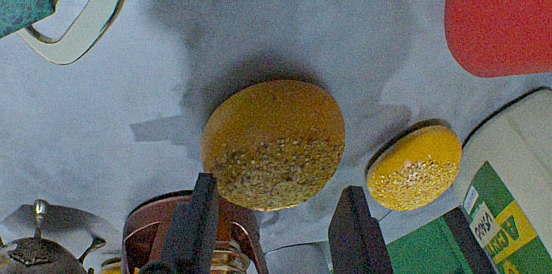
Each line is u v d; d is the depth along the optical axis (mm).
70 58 92
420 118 176
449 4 112
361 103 153
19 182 133
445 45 134
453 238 1179
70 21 85
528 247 154
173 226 95
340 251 107
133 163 146
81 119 117
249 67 120
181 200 167
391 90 150
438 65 144
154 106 123
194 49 108
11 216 153
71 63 97
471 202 227
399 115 169
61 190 147
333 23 113
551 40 90
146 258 212
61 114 111
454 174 177
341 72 133
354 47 124
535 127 169
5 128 107
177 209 102
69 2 80
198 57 111
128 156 141
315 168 124
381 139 183
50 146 122
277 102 112
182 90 120
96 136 126
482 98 178
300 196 136
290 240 274
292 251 280
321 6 106
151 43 101
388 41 125
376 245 88
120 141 132
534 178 157
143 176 155
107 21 87
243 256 179
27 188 138
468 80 159
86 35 88
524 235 158
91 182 148
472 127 203
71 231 181
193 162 156
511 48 107
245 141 112
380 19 116
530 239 153
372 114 162
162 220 159
